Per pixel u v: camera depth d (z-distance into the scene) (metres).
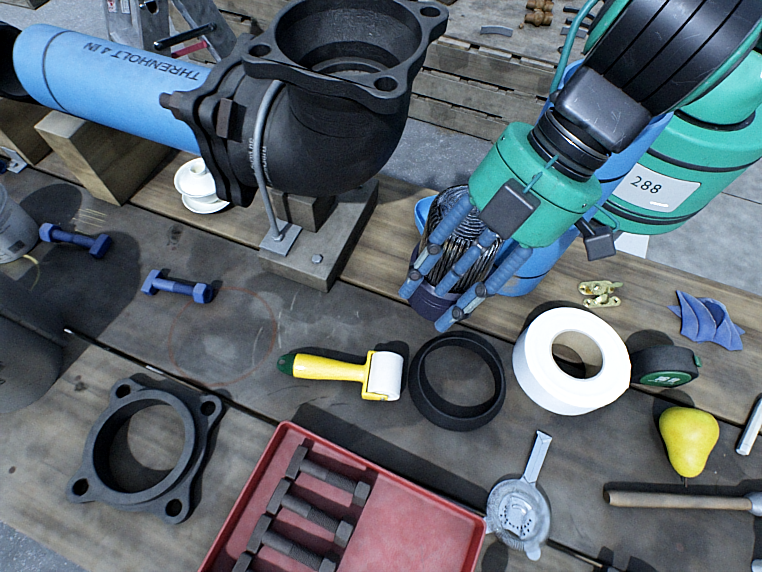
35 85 0.584
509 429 0.574
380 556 0.498
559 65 0.283
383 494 0.530
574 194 0.296
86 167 0.660
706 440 0.513
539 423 0.578
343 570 0.491
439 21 0.403
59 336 0.619
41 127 0.611
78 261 0.690
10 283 0.543
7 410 0.567
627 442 0.568
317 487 0.532
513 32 1.651
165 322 0.641
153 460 0.549
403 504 0.524
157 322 0.641
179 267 0.687
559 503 0.532
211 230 0.727
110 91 0.545
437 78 1.787
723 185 0.808
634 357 0.584
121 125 0.585
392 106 0.358
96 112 0.580
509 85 1.687
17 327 0.534
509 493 0.522
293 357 0.581
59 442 0.557
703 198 0.833
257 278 0.679
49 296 0.659
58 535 0.507
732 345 0.631
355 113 0.402
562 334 0.597
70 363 0.608
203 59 2.205
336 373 0.574
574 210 0.310
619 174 0.424
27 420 0.570
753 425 0.568
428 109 1.944
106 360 0.611
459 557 0.498
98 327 0.636
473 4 1.742
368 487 0.503
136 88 0.533
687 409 0.533
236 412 0.579
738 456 0.561
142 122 0.559
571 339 0.610
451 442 0.565
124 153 0.707
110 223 0.728
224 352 0.620
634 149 0.391
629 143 0.279
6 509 0.519
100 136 0.652
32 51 0.561
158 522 0.515
